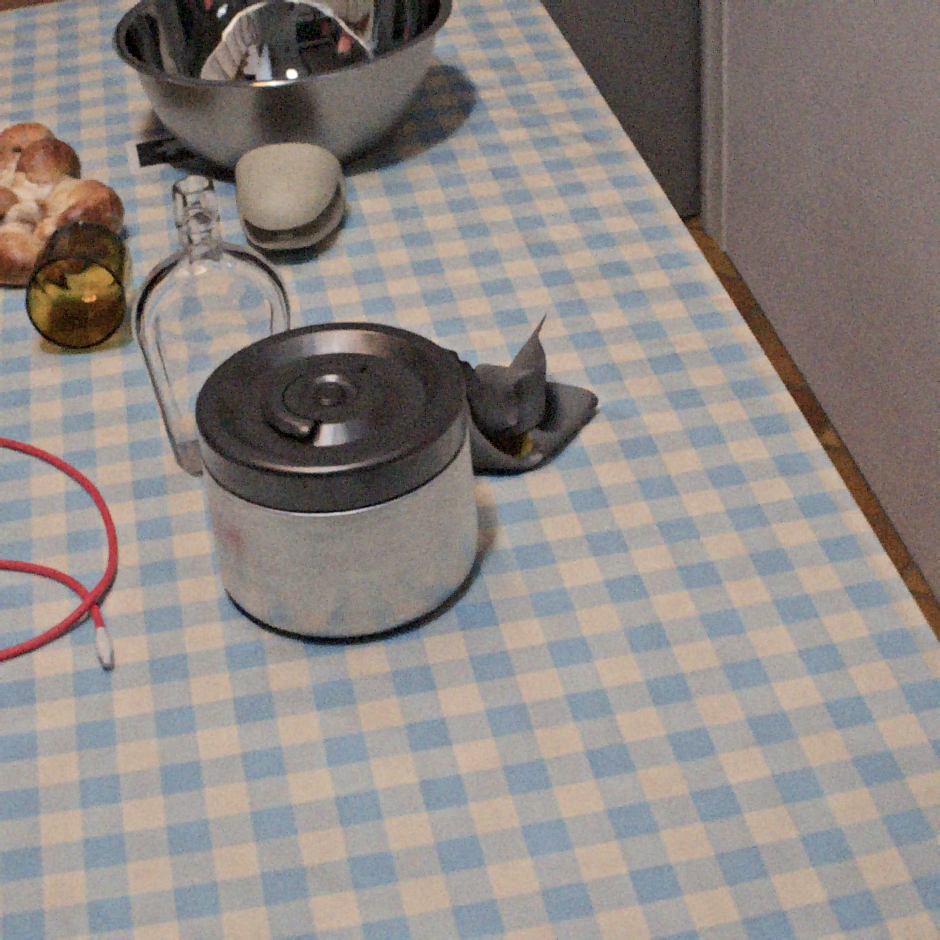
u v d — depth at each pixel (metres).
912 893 0.916
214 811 0.993
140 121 1.710
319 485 1.028
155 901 0.942
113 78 1.799
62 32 1.912
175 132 1.576
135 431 1.292
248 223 1.489
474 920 0.922
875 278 2.228
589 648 1.085
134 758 1.029
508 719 1.040
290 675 1.080
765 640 1.081
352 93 1.515
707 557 1.146
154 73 1.506
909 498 2.232
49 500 1.232
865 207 2.221
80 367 1.365
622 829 0.967
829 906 0.914
